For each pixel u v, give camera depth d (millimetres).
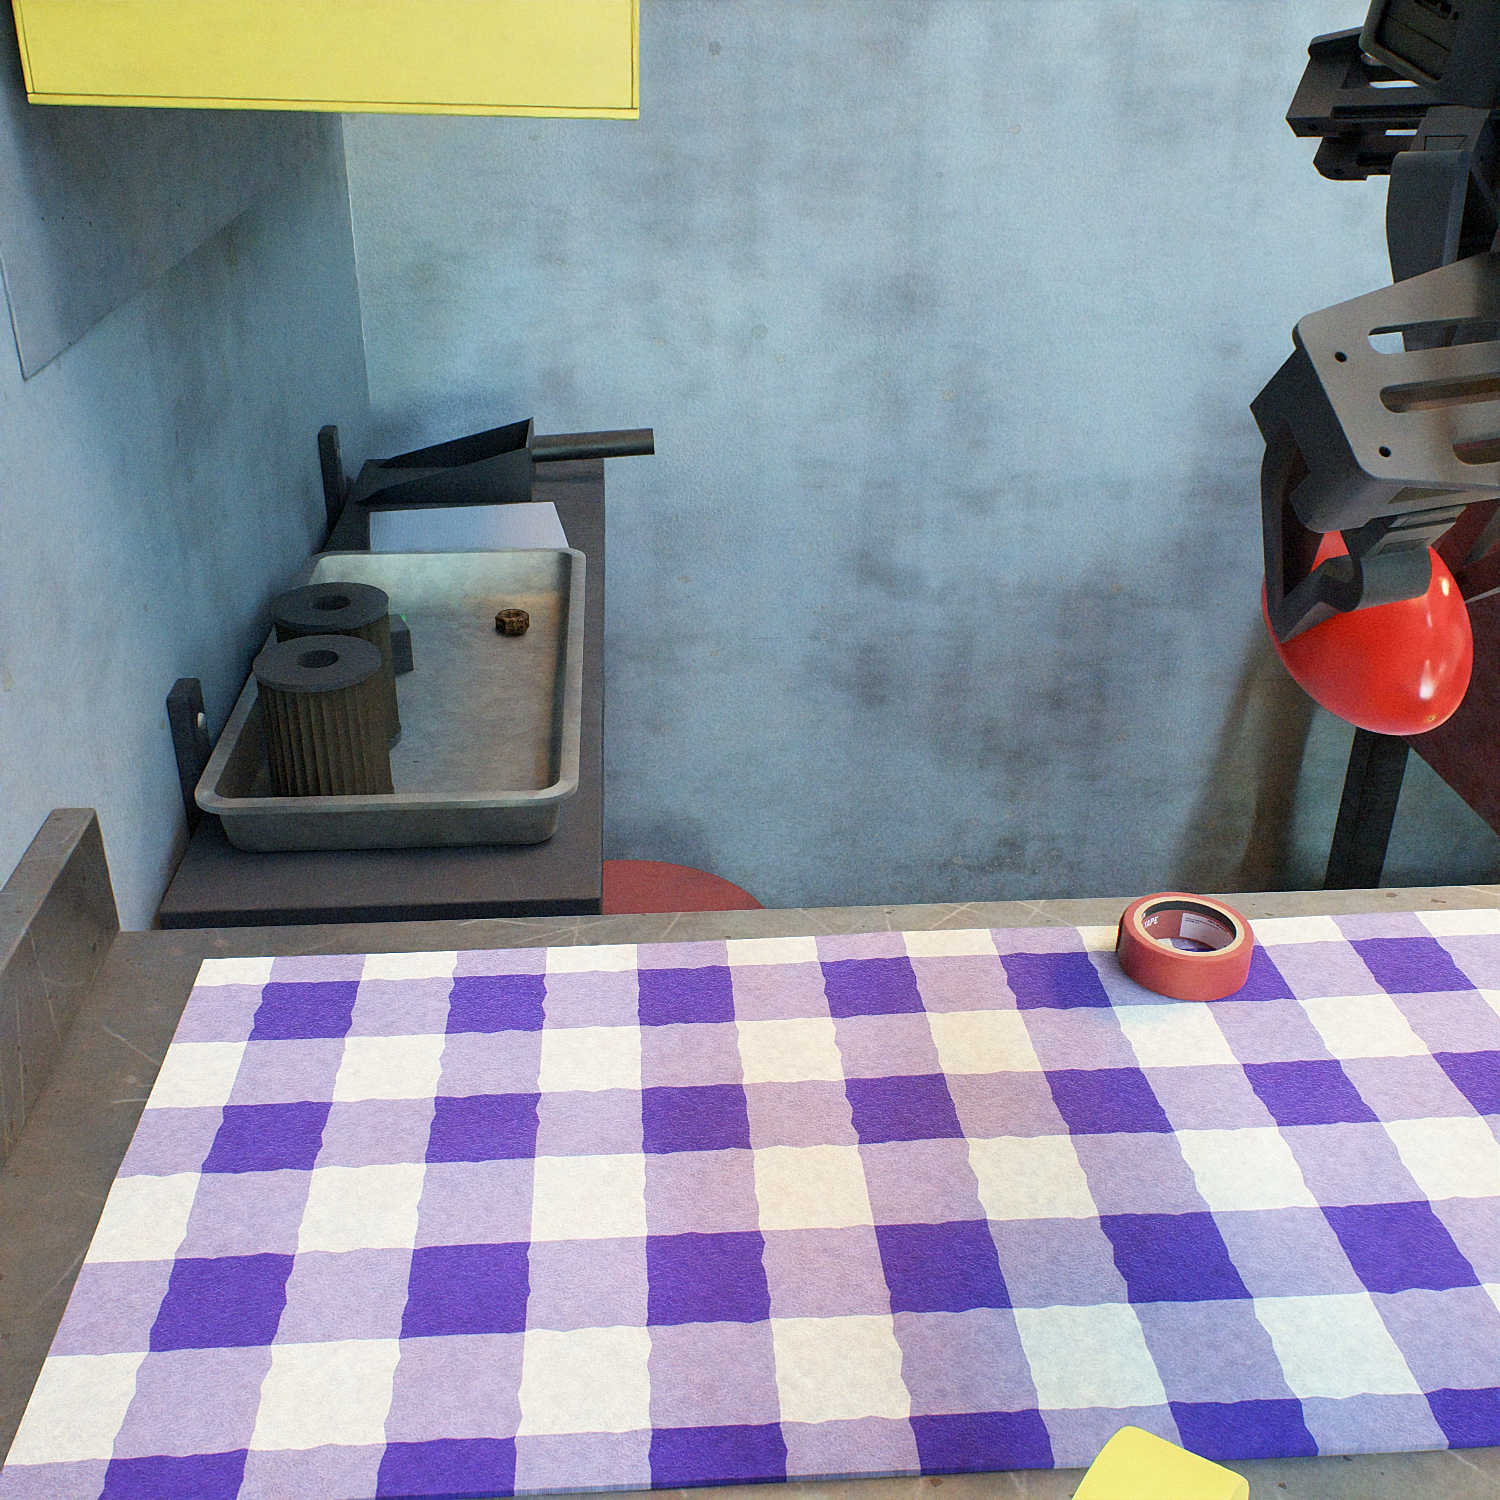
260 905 749
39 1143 557
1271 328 1537
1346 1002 635
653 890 1597
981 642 1664
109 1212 523
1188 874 1819
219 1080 584
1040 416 1558
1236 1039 613
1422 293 360
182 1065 592
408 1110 570
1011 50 1404
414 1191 533
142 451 784
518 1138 557
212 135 929
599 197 1432
